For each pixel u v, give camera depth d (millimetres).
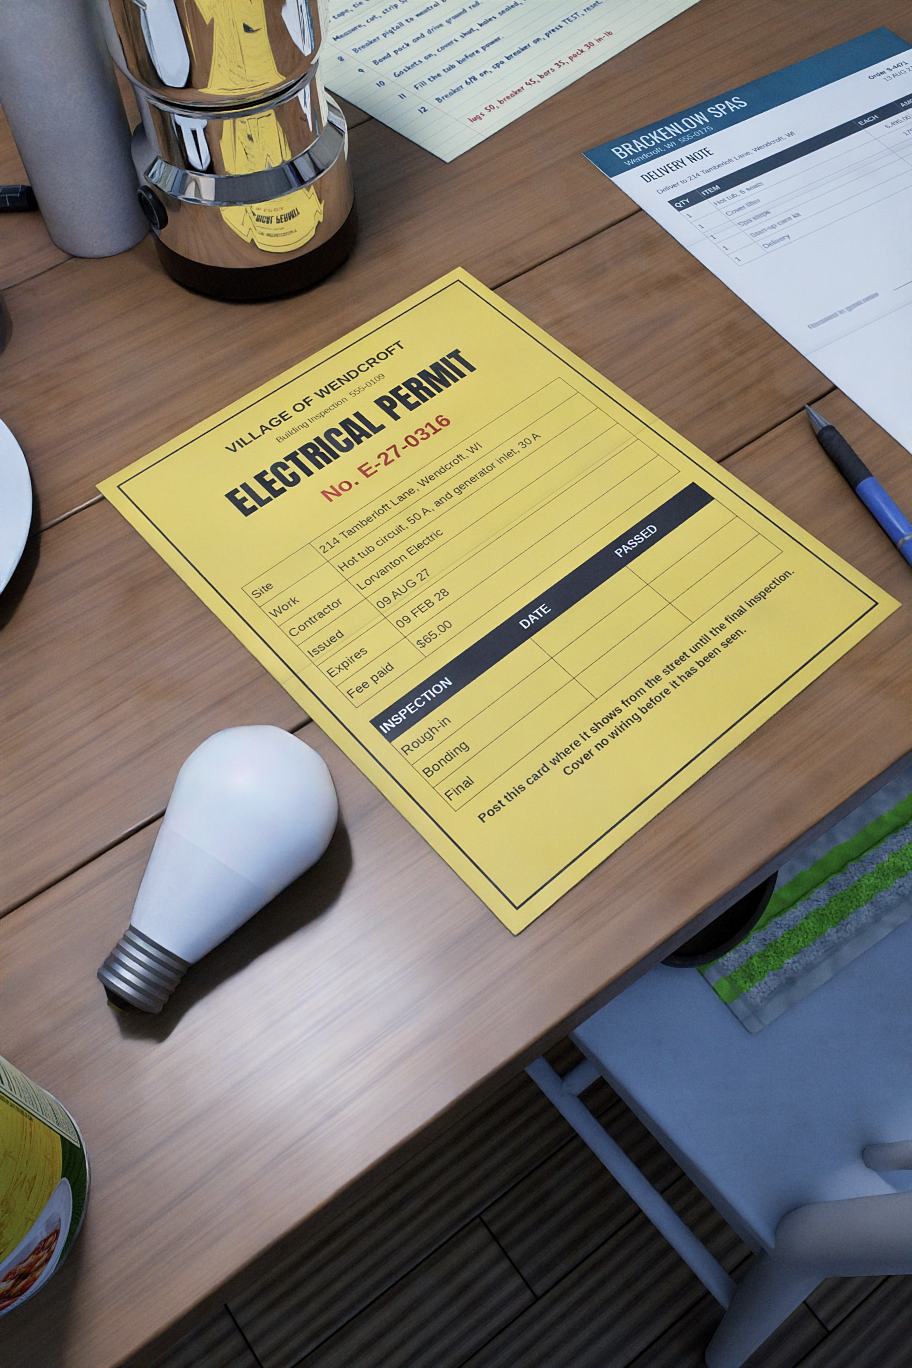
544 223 642
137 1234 391
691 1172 730
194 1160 402
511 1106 1134
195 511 544
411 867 454
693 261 624
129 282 624
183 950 413
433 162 670
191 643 508
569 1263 1065
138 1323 377
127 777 476
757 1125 686
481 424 568
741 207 644
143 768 478
